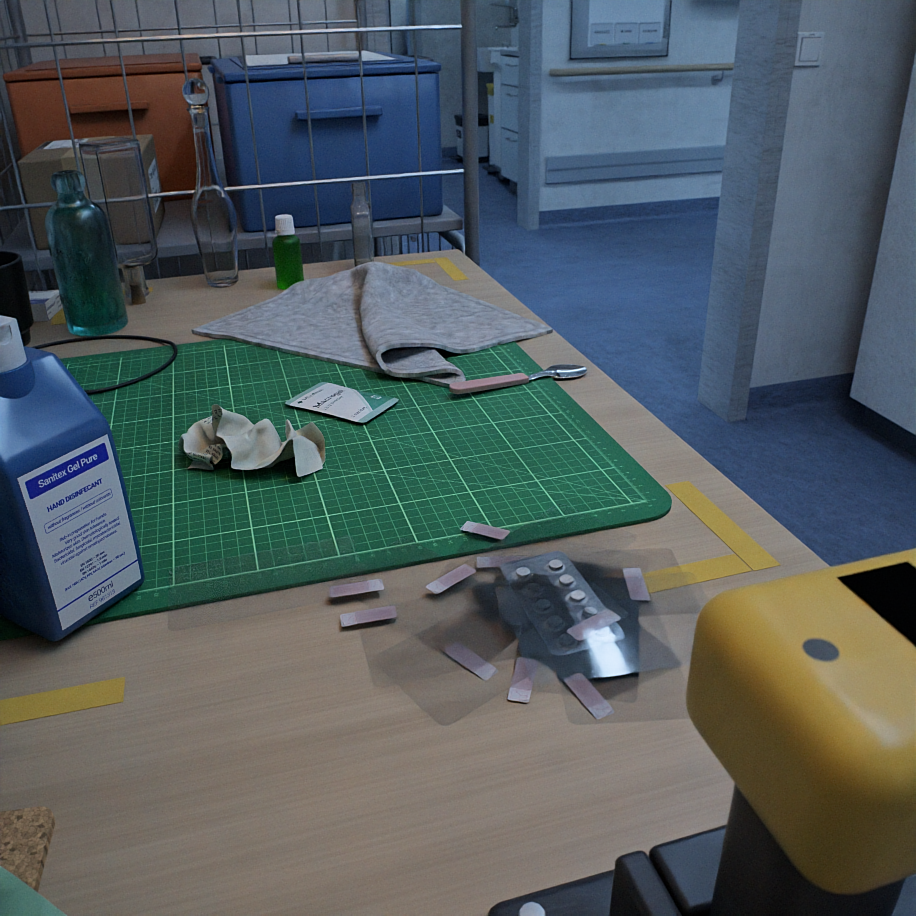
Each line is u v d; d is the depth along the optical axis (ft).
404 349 2.695
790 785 0.603
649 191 16.483
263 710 1.399
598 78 15.248
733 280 8.228
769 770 0.627
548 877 1.119
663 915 0.853
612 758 1.295
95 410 1.509
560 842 1.167
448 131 23.132
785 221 7.932
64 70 4.364
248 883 1.120
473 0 3.734
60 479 1.447
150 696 1.432
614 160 15.927
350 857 1.152
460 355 2.746
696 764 1.280
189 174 4.745
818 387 8.906
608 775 1.267
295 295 3.318
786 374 8.724
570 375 2.599
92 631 1.585
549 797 1.234
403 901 1.093
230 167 4.341
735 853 0.749
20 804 1.236
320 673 1.475
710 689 0.696
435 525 1.863
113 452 1.534
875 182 8.022
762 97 7.373
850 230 8.179
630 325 11.338
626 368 10.034
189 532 1.858
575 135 15.591
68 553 1.492
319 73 3.836
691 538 1.816
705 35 15.443
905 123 7.176
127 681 1.465
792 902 0.694
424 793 1.245
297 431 2.194
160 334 3.021
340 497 1.977
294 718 1.382
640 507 1.910
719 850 0.918
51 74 4.348
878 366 7.938
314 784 1.263
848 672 0.612
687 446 2.186
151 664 1.502
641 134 15.934
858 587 0.698
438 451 2.167
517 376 2.533
